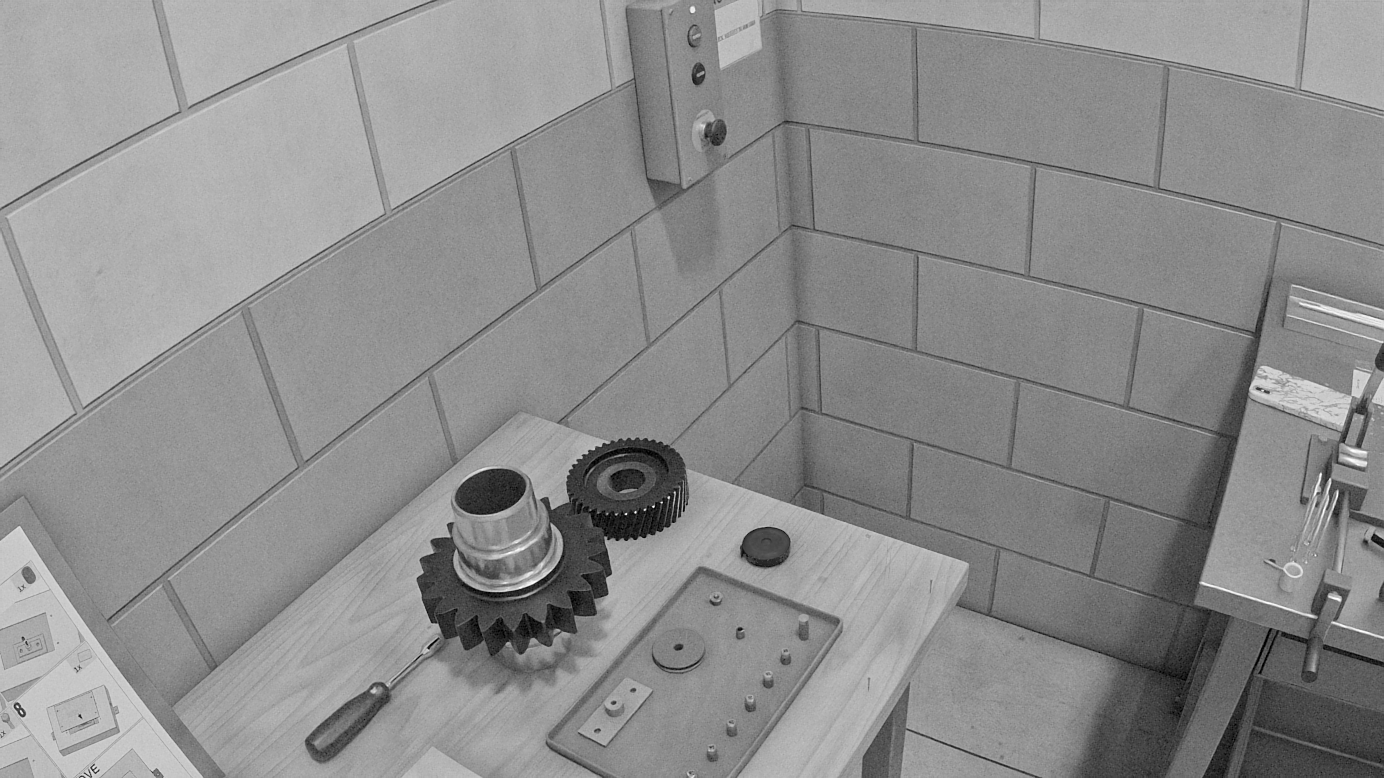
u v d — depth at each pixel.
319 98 0.942
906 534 2.102
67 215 0.742
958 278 1.708
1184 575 1.737
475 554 0.881
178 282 0.861
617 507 1.098
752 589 1.019
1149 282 1.498
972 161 1.574
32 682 0.726
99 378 0.810
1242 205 1.336
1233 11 1.192
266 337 0.967
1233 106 1.267
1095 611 1.910
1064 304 1.612
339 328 1.047
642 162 1.426
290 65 0.901
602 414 1.502
